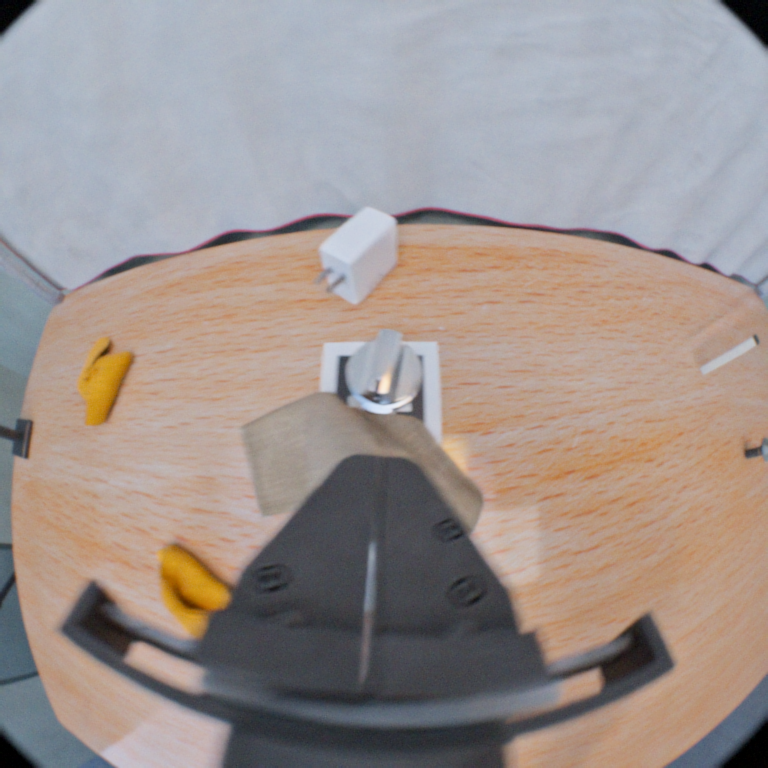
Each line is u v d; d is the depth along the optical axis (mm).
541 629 173
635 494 202
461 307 270
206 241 320
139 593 190
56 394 267
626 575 178
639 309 264
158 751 106
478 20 106
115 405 256
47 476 229
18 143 87
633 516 196
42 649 133
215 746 127
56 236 228
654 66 80
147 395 257
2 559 513
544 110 167
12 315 434
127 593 189
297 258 300
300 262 297
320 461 199
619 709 118
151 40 82
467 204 297
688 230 248
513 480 218
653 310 263
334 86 168
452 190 284
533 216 290
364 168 249
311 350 262
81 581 187
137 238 292
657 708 101
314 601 57
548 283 276
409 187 279
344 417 170
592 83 125
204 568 202
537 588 186
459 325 264
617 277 279
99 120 123
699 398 224
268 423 234
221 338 272
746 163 104
